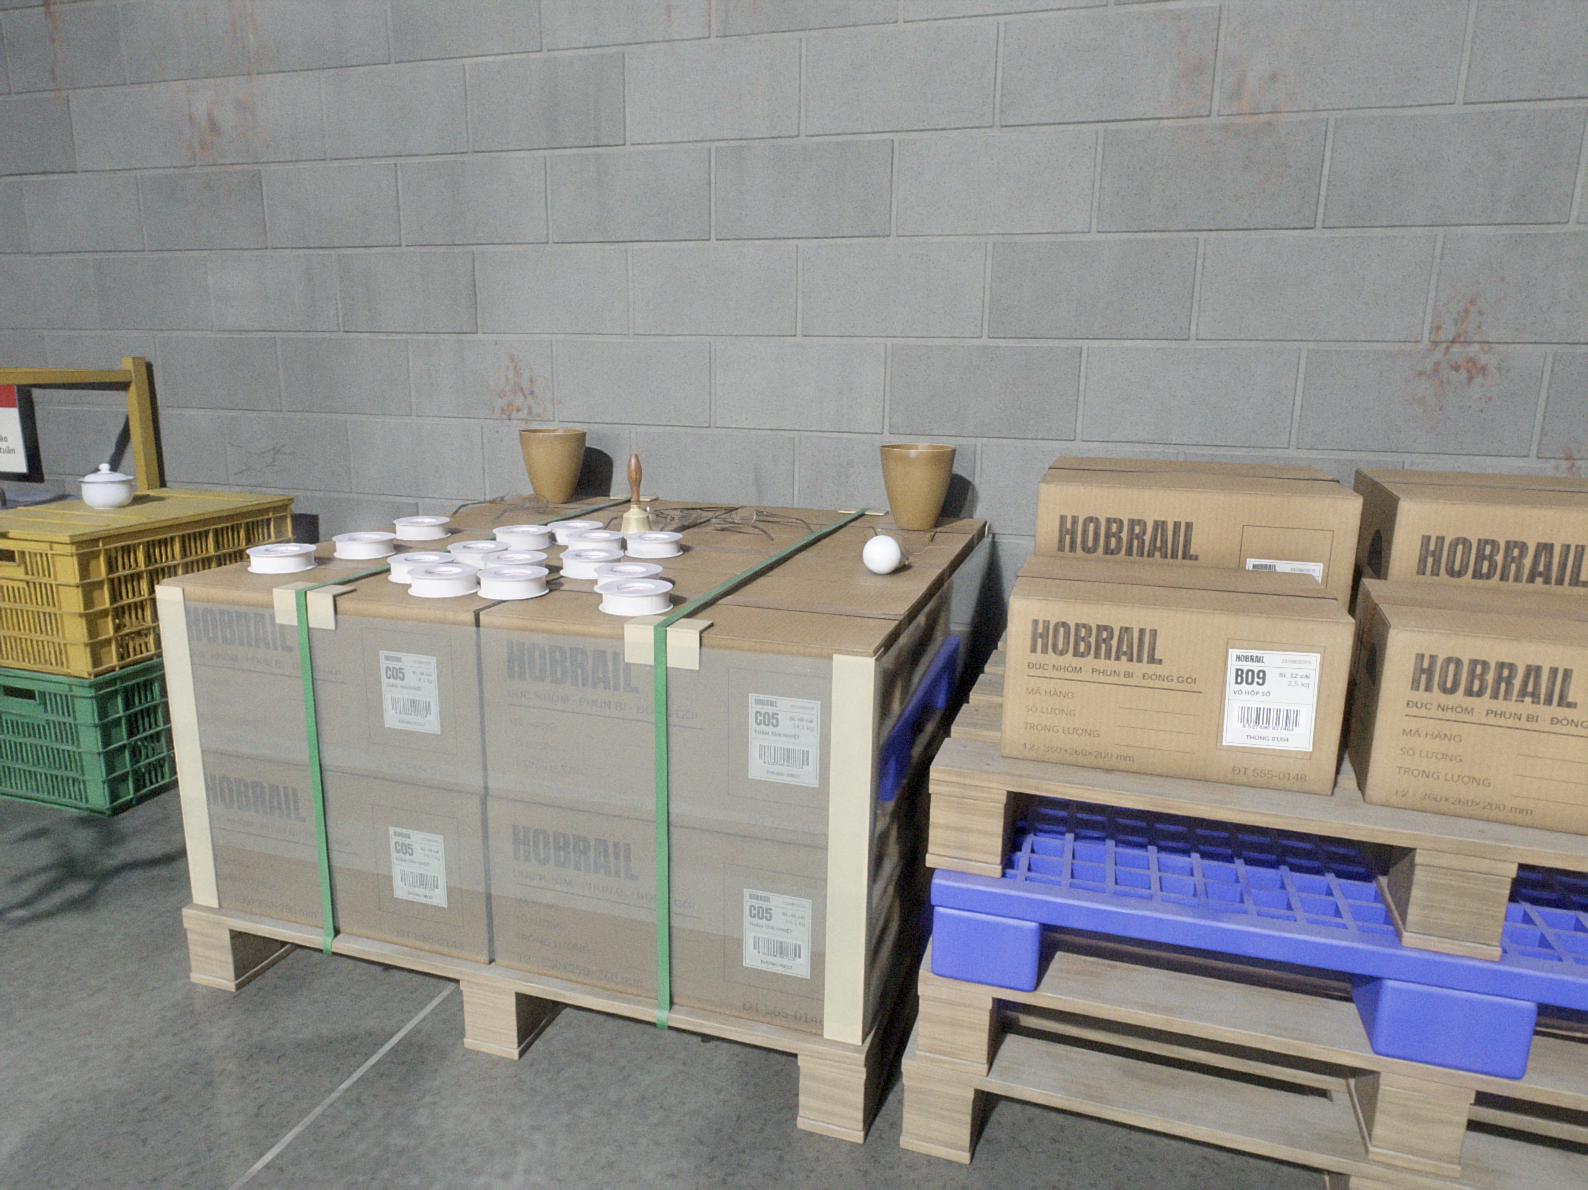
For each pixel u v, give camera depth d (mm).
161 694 2356
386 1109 1409
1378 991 1129
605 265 2406
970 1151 1328
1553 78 1805
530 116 2385
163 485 2942
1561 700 1058
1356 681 1278
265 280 2697
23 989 1659
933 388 2236
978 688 1522
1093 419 2150
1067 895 1205
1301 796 1163
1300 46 1909
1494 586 1311
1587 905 1218
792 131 2215
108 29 2687
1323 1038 1166
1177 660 1180
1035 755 1250
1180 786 1186
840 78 2163
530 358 2513
